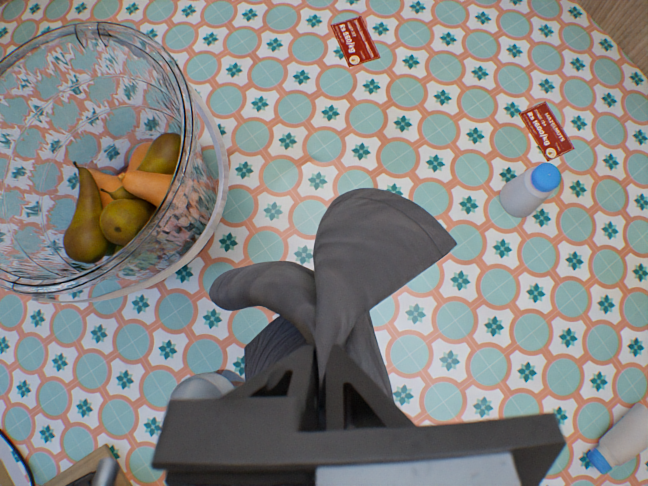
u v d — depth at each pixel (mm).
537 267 628
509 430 83
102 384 627
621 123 665
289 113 695
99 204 561
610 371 593
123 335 640
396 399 604
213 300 271
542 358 603
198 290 647
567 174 653
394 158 671
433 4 723
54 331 646
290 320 169
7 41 762
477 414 593
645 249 624
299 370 122
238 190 674
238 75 713
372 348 260
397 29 716
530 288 623
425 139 675
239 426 90
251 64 716
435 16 718
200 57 724
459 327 618
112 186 577
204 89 711
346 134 683
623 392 586
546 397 592
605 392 588
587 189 647
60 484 588
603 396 587
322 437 86
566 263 627
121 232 519
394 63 703
